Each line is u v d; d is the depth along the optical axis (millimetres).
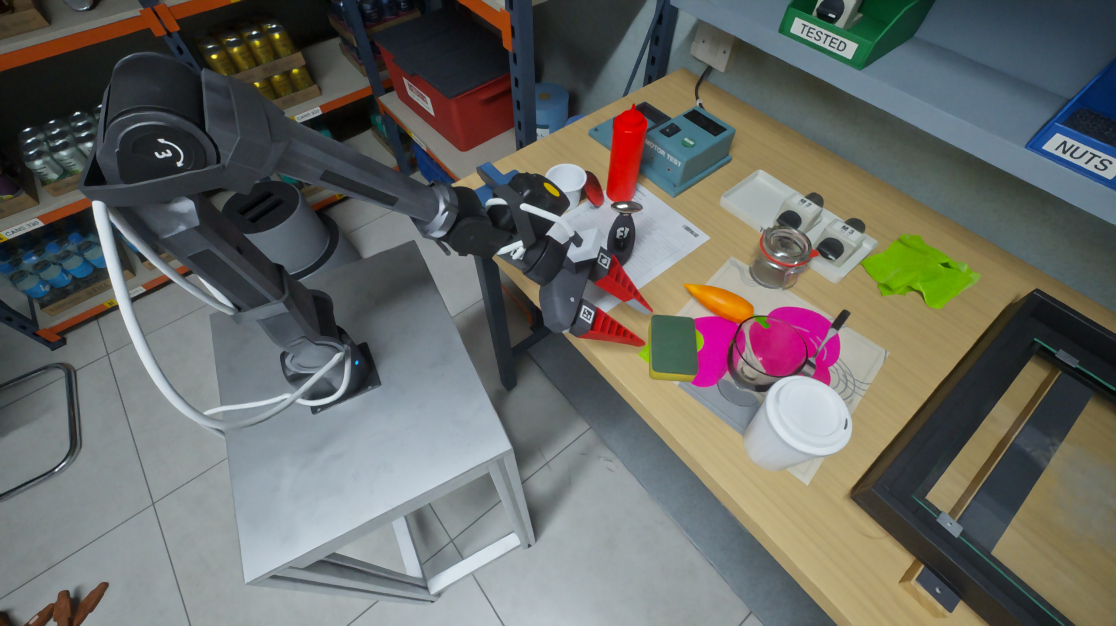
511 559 1355
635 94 1096
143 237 370
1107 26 611
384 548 1372
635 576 1330
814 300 769
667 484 1268
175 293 1887
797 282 790
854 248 757
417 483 587
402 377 668
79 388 1659
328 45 1992
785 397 531
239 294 452
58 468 1481
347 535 564
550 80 1651
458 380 665
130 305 337
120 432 1569
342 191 419
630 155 801
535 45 1613
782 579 1143
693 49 1111
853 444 637
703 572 1335
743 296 772
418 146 1972
